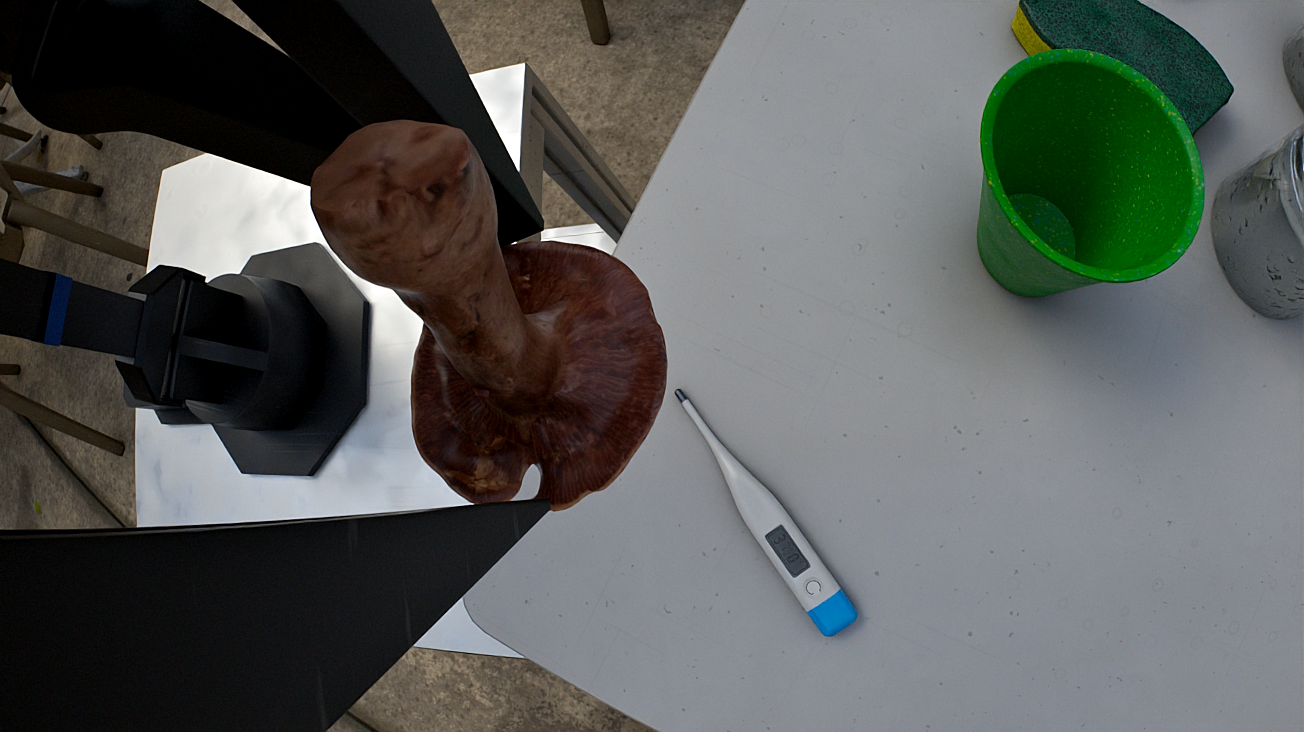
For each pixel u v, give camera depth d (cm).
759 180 33.2
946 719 28.6
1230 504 26.8
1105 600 27.8
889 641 29.6
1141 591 27.4
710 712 30.7
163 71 6.2
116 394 135.5
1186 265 28.6
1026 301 30.1
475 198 6.1
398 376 55.7
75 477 137.2
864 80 32.8
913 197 31.7
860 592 30.2
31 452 143.7
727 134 33.8
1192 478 27.5
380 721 112.2
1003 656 28.5
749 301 32.6
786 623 30.6
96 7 6.0
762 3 34.3
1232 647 25.8
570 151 67.8
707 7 115.6
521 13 123.0
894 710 29.1
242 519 57.7
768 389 32.0
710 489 32.0
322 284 57.3
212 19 6.7
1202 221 28.6
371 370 56.3
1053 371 29.5
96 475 134.9
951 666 28.9
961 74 31.9
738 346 32.5
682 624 31.5
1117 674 27.1
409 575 5.9
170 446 60.7
